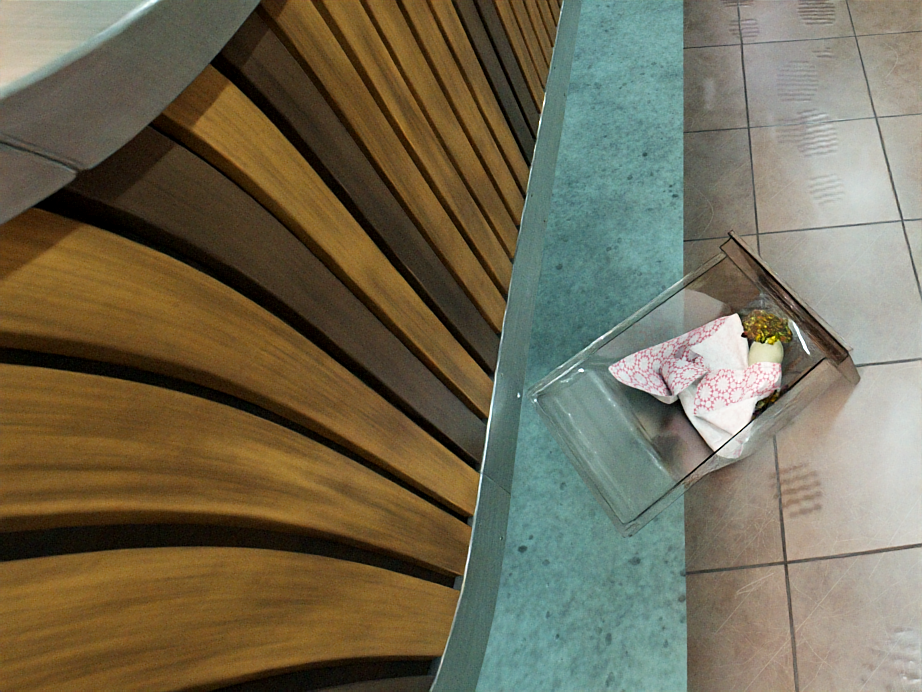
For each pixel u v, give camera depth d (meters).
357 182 0.628
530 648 0.933
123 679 0.451
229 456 0.470
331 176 0.591
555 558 1.005
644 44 1.774
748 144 1.551
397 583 0.638
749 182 1.479
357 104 0.638
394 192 0.706
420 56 0.781
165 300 0.433
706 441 1.058
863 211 1.429
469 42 0.930
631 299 1.295
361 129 0.643
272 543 0.524
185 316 0.442
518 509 1.049
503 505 0.892
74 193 0.404
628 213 1.425
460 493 0.770
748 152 1.535
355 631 0.591
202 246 0.453
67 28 0.403
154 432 0.432
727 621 0.954
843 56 1.747
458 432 0.785
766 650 0.931
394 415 0.650
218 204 0.465
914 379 1.195
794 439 1.128
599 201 1.445
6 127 0.369
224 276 0.479
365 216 0.638
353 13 0.640
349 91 0.626
